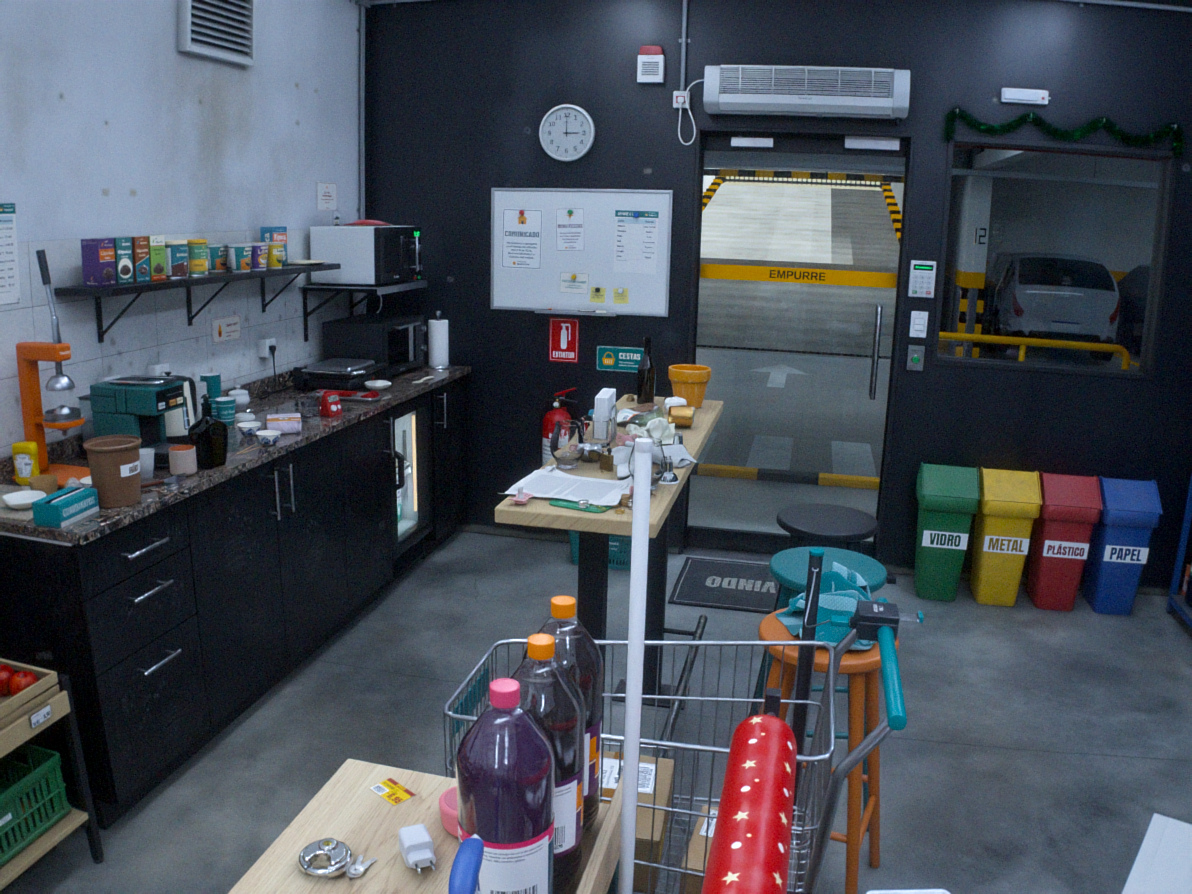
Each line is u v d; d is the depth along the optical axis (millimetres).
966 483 4126
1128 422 4143
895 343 4378
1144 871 1252
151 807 2552
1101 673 3499
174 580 2611
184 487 2605
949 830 2559
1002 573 4132
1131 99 3826
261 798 2644
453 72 4511
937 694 3364
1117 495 3974
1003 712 3223
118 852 2338
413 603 4103
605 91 4367
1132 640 3789
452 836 1214
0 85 2429
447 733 3060
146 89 3062
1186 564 4213
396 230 4282
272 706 3174
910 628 3939
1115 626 3935
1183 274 3938
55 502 2232
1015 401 4249
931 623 3990
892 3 3980
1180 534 4191
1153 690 3344
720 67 4070
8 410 2612
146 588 2487
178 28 3173
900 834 2549
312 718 3111
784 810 972
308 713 3142
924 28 3973
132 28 2943
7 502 2291
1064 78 3878
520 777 916
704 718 3199
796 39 4115
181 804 2581
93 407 2793
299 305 4241
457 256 4721
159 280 3023
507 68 4447
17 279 2595
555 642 1142
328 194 4393
